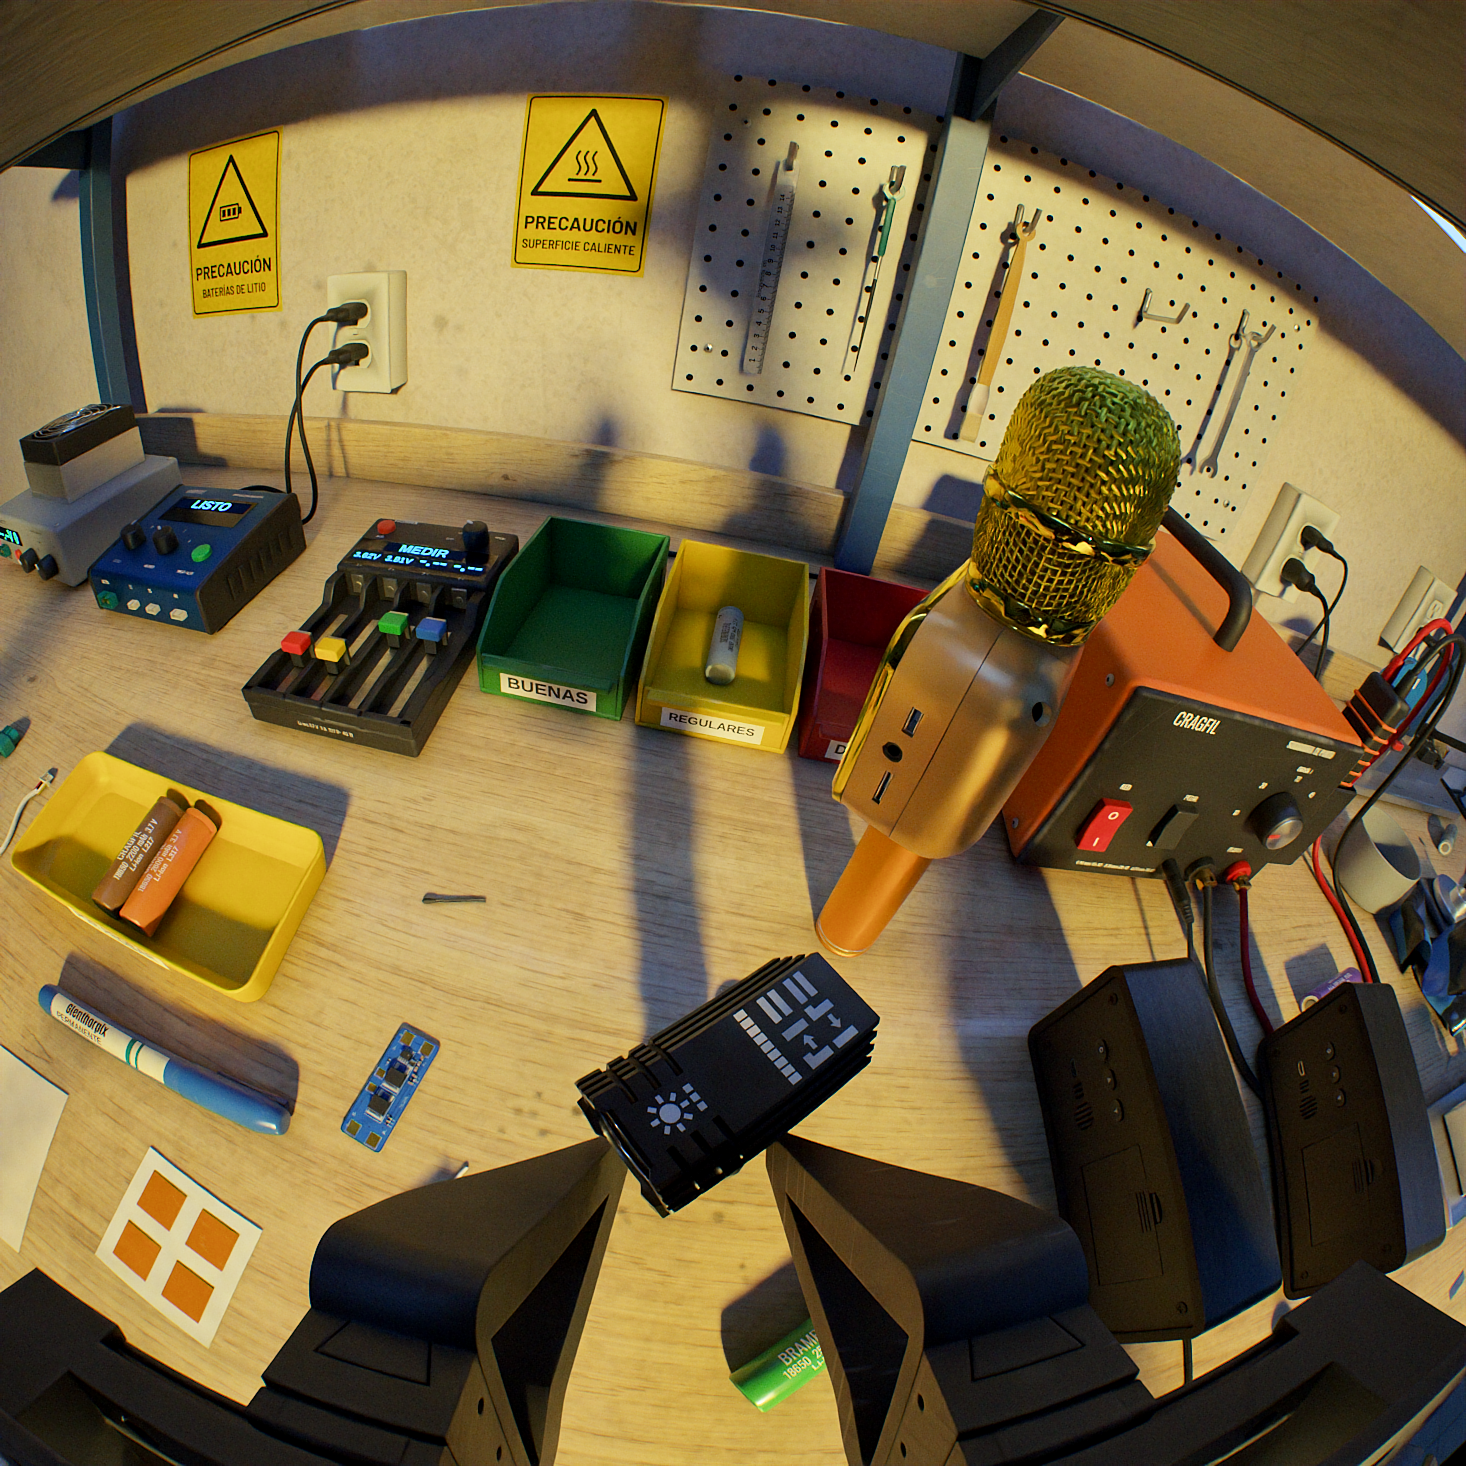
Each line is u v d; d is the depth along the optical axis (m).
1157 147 0.316
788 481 0.531
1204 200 0.331
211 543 0.362
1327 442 0.422
